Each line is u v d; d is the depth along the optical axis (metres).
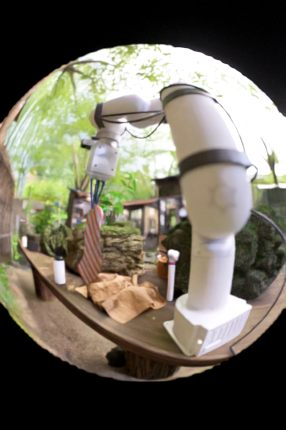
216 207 0.119
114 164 0.382
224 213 0.117
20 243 1.073
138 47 0.830
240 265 0.294
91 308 0.297
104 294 0.352
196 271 0.208
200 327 0.145
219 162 0.114
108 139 0.352
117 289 0.375
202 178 0.125
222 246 0.193
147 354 0.157
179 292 0.437
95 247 0.365
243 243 0.301
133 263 0.573
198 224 0.141
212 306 0.177
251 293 0.264
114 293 0.366
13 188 2.473
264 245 0.277
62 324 0.815
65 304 0.320
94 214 0.381
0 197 1.584
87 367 0.319
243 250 0.291
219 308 0.174
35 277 1.126
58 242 0.837
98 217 0.372
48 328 0.603
